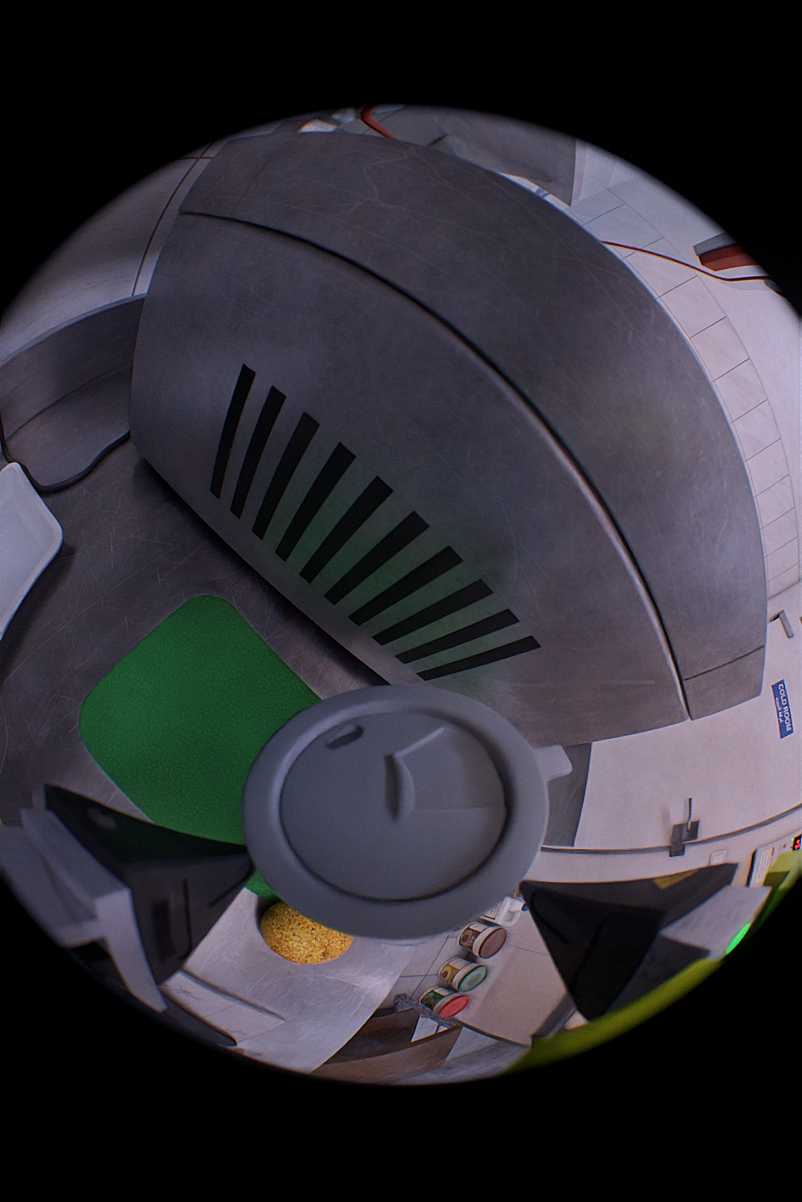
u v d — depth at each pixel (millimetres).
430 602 166
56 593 125
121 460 184
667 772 930
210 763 163
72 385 136
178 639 181
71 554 140
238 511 179
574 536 106
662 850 686
